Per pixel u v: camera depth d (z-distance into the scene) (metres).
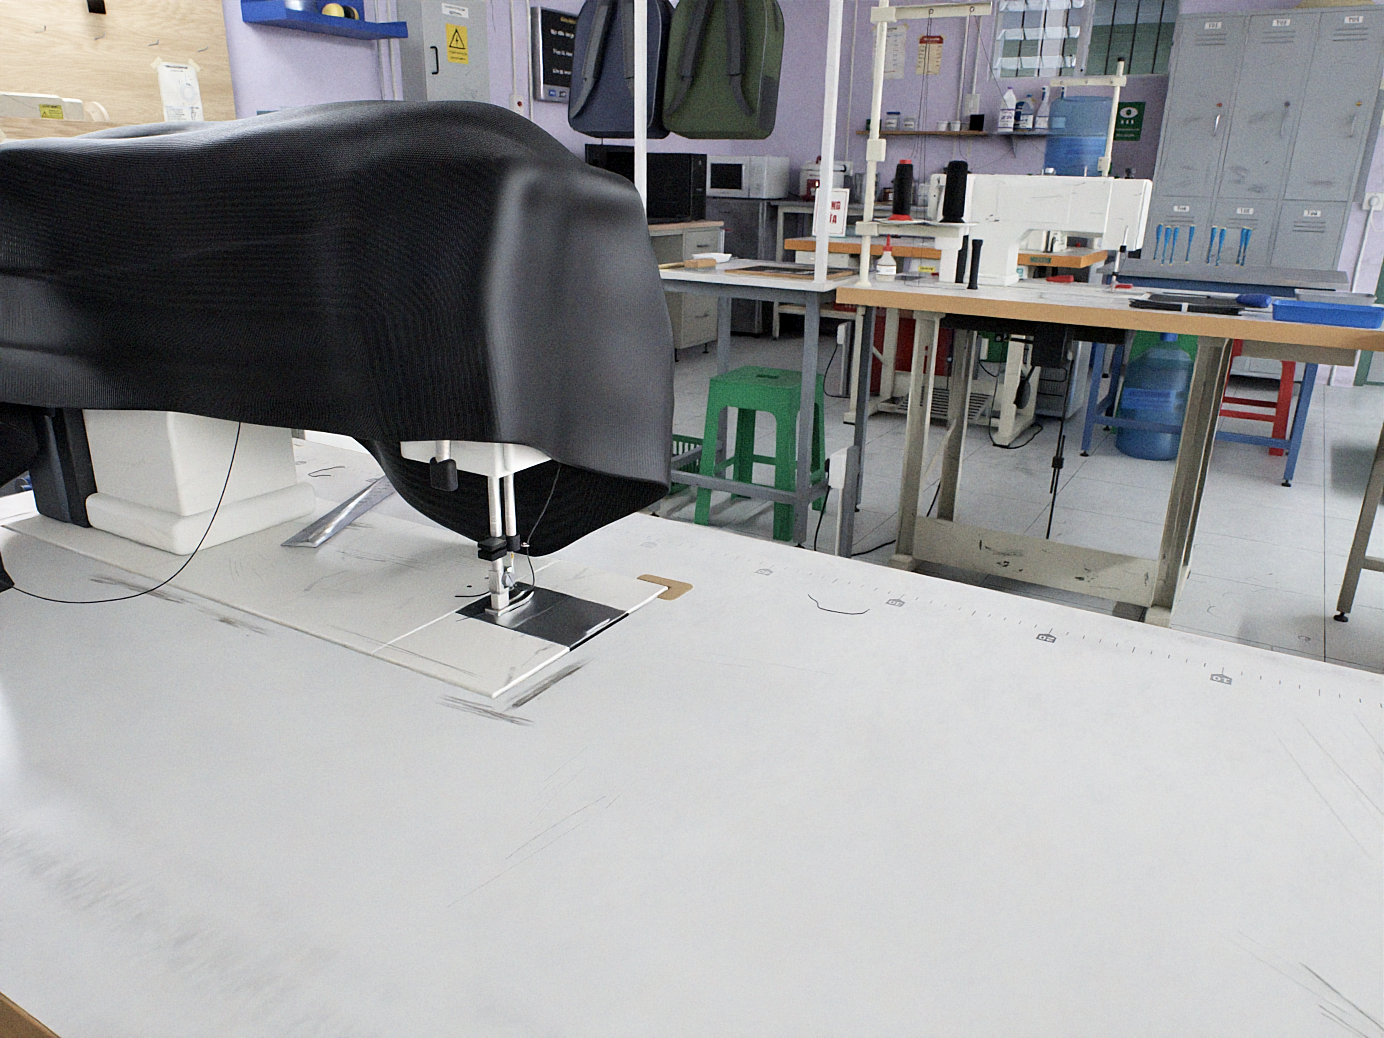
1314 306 2.135
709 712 0.539
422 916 0.389
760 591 0.695
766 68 2.614
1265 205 4.976
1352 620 2.524
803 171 6.222
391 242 0.528
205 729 0.512
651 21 2.737
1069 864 0.427
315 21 3.653
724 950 0.375
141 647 0.596
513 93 4.921
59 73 3.143
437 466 0.550
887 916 0.394
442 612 0.648
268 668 0.575
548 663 0.589
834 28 2.404
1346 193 4.798
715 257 3.061
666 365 0.627
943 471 3.008
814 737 0.518
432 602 0.662
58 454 0.766
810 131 6.498
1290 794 0.479
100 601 0.654
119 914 0.386
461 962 0.367
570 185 0.543
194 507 0.731
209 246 0.605
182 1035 0.334
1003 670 0.592
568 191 0.541
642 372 0.615
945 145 6.100
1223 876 0.422
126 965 0.362
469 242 0.498
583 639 0.617
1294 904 0.406
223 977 0.358
